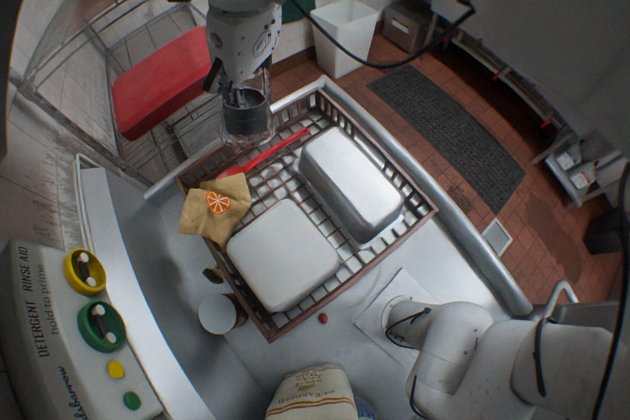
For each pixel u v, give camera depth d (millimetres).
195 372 349
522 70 58
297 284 452
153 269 455
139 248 449
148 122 616
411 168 633
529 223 1496
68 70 495
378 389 499
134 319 327
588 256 1365
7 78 125
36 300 130
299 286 451
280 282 454
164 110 628
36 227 230
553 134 1612
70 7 370
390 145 656
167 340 346
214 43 222
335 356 534
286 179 681
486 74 2017
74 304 180
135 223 490
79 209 349
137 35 973
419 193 568
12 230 177
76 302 185
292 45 1805
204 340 456
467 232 569
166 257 546
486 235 1484
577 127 1092
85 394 121
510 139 1754
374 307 560
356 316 567
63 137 390
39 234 232
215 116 1016
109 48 885
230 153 725
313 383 410
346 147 597
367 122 683
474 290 574
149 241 510
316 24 193
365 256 618
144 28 970
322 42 1692
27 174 242
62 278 182
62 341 136
